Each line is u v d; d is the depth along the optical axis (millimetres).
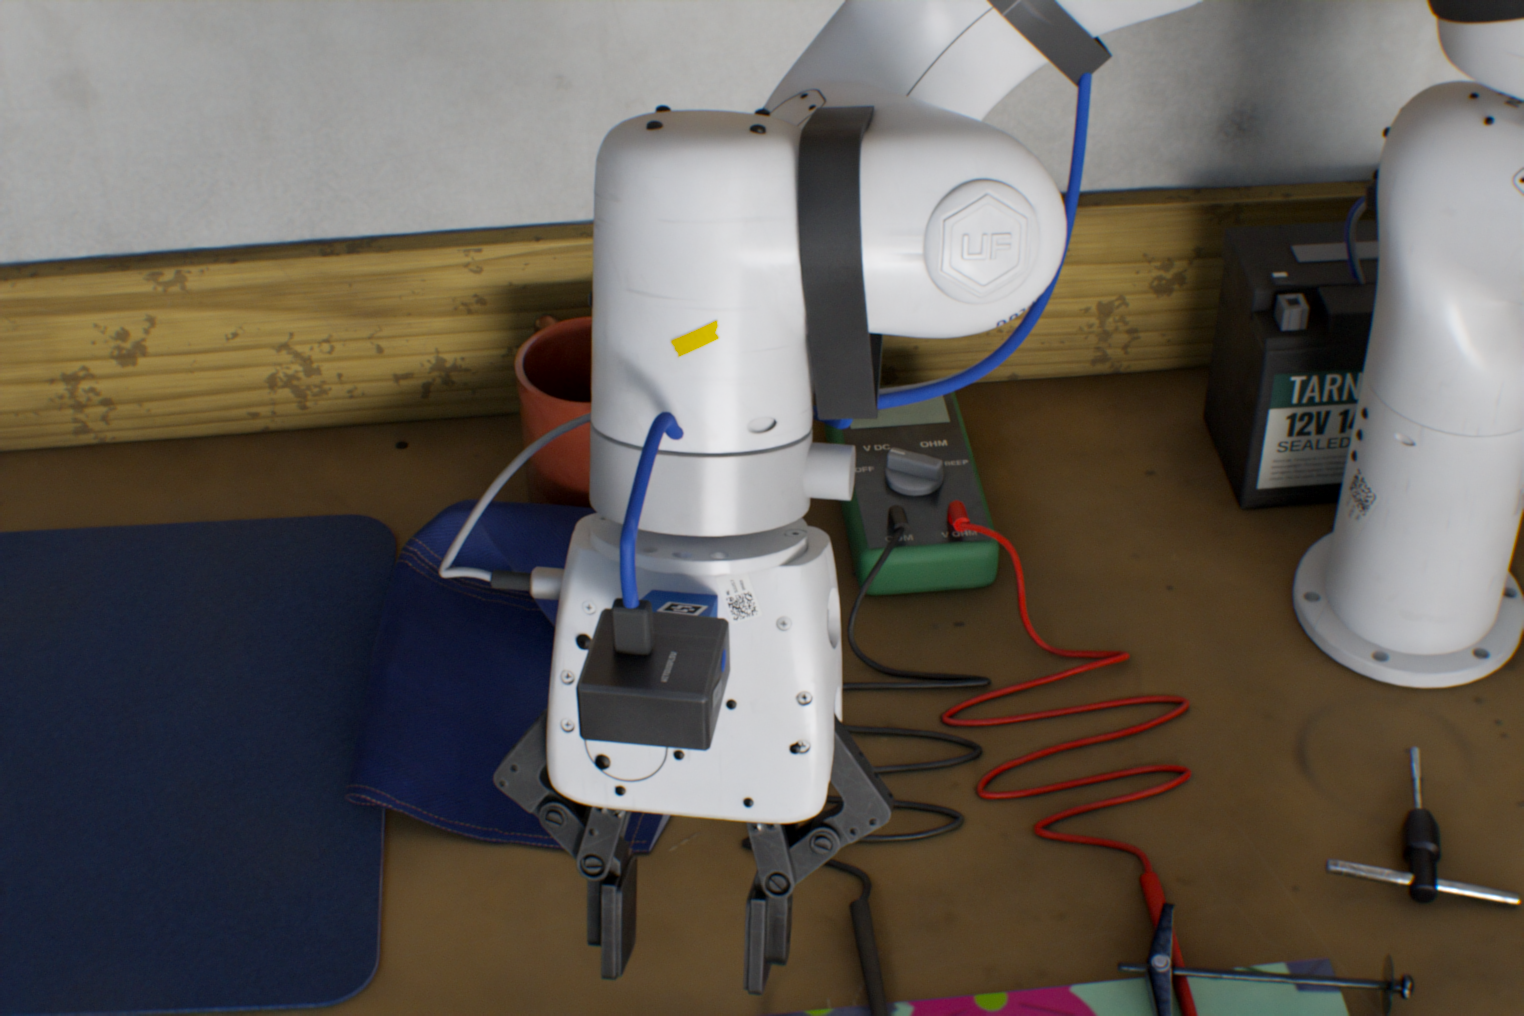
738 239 788
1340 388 1330
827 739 854
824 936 1142
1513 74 1053
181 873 1167
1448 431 1182
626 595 768
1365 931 1141
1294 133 1405
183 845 1181
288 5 1284
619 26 1315
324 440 1431
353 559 1344
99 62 1292
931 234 799
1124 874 1171
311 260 1364
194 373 1403
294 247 1372
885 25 896
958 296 808
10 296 1355
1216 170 1416
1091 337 1458
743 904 1158
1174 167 1412
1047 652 1291
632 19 1314
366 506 1385
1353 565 1267
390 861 1178
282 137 1335
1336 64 1378
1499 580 1259
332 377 1416
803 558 841
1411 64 1383
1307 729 1245
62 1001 1104
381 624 1281
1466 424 1176
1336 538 1283
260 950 1130
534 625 1297
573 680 858
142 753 1229
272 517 1377
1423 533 1223
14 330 1369
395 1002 1111
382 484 1400
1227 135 1401
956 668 1282
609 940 891
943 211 797
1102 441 1429
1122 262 1426
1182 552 1353
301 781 1214
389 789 1190
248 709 1254
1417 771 1205
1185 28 1353
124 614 1309
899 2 895
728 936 1143
